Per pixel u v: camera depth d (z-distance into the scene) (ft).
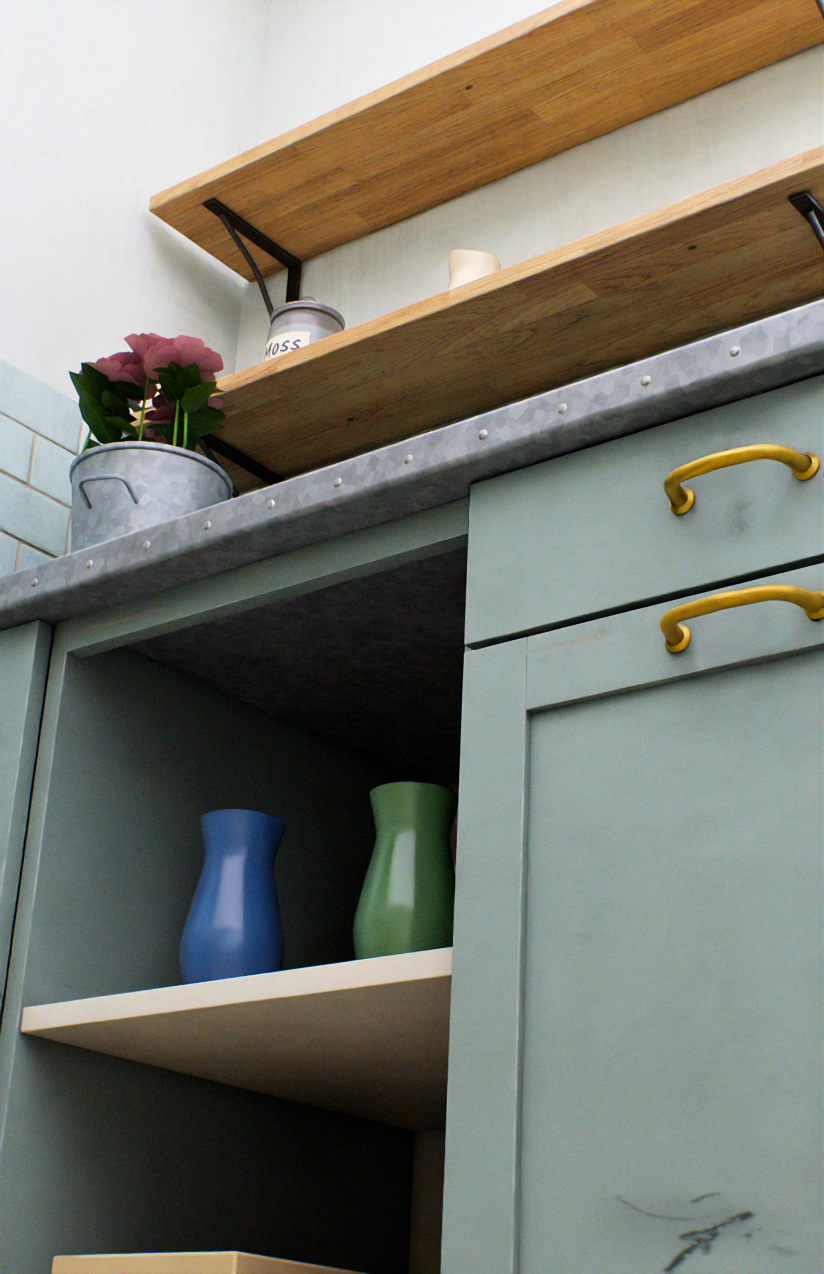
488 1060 4.347
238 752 6.512
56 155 8.513
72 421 8.207
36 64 8.537
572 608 4.666
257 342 9.181
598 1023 4.232
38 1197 5.410
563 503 4.806
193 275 9.113
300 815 6.704
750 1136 3.911
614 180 8.066
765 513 4.409
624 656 4.516
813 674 4.208
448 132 8.207
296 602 5.813
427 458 5.025
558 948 4.369
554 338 7.492
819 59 7.592
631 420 4.710
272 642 6.109
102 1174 5.619
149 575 5.682
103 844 5.911
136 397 7.663
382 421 8.155
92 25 8.911
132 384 7.508
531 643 4.709
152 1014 5.181
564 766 4.543
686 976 4.136
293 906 6.569
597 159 8.175
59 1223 5.451
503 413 4.911
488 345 7.561
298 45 9.846
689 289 7.138
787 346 4.417
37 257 8.272
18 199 8.255
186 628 6.037
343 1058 5.624
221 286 9.269
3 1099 5.407
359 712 6.649
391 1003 4.912
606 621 4.587
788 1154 3.846
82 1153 5.575
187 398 7.300
